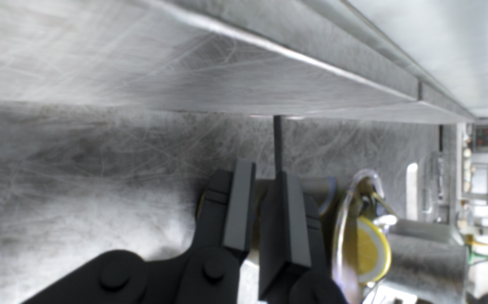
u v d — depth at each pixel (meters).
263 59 0.091
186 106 0.215
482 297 0.428
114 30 0.062
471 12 0.134
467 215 3.730
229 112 0.283
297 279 0.070
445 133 2.315
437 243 0.540
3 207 0.153
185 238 0.245
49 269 0.169
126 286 0.052
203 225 0.074
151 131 0.219
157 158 0.223
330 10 0.125
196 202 0.254
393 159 0.776
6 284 0.154
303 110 0.293
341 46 0.116
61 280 0.050
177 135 0.237
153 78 0.114
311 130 0.415
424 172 1.144
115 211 0.199
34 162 0.163
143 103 0.187
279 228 0.080
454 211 2.301
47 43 0.069
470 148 3.811
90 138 0.185
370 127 0.621
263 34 0.076
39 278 0.166
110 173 0.196
